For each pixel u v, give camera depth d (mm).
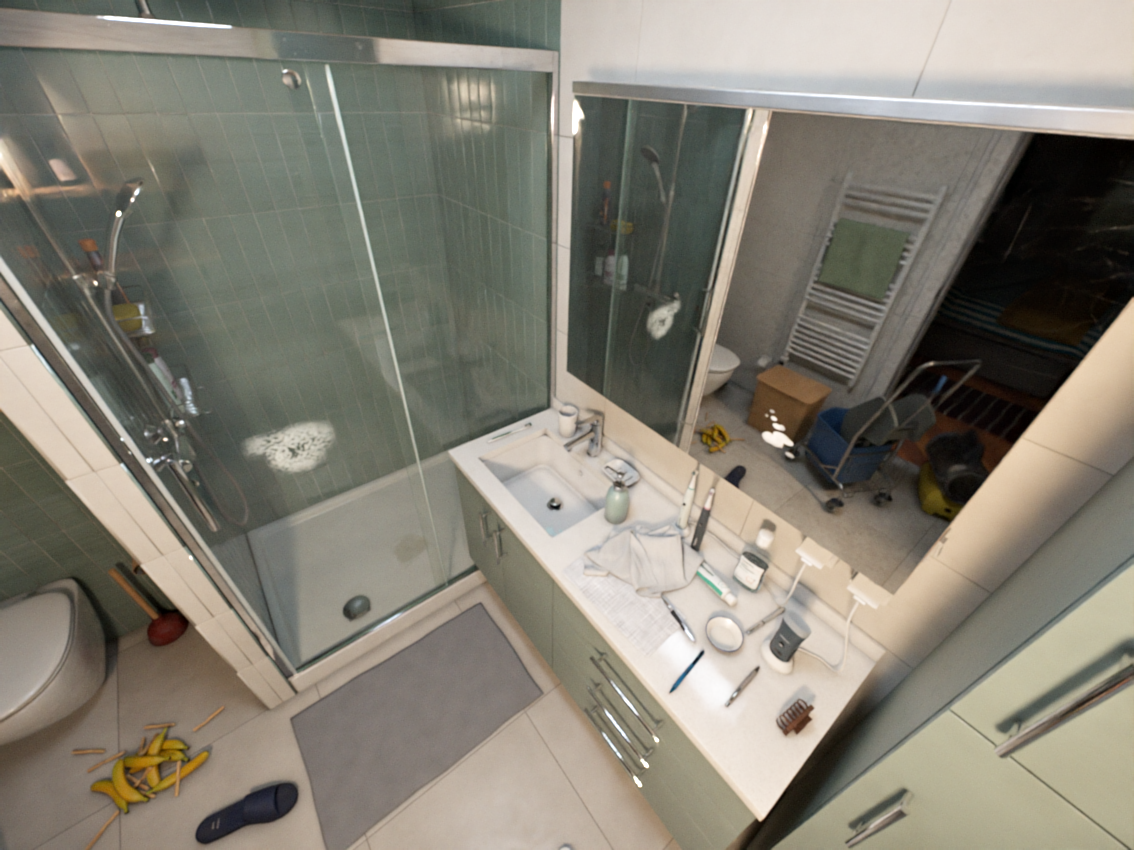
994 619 693
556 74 1233
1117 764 460
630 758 1348
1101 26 547
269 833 1466
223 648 1476
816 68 782
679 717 990
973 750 574
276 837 1459
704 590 1239
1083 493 709
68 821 1474
